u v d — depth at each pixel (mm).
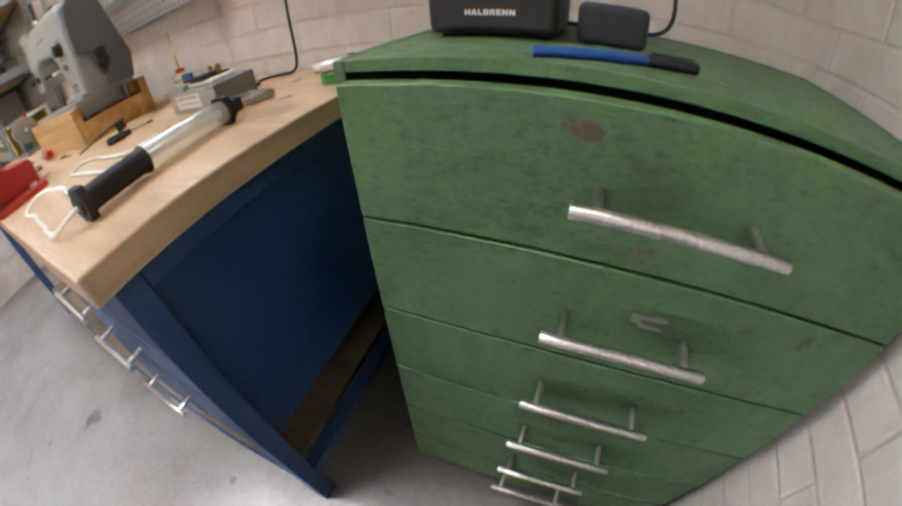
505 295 370
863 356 203
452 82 246
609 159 230
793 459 322
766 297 233
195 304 454
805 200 170
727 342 282
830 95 272
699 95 184
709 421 366
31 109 1518
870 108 233
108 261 270
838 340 212
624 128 209
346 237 777
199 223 387
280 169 489
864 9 194
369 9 632
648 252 264
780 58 371
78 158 593
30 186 472
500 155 266
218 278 484
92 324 1175
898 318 163
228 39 792
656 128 199
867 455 198
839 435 251
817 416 302
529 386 470
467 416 612
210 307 481
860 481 195
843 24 247
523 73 231
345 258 794
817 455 278
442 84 244
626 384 386
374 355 1009
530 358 426
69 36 488
